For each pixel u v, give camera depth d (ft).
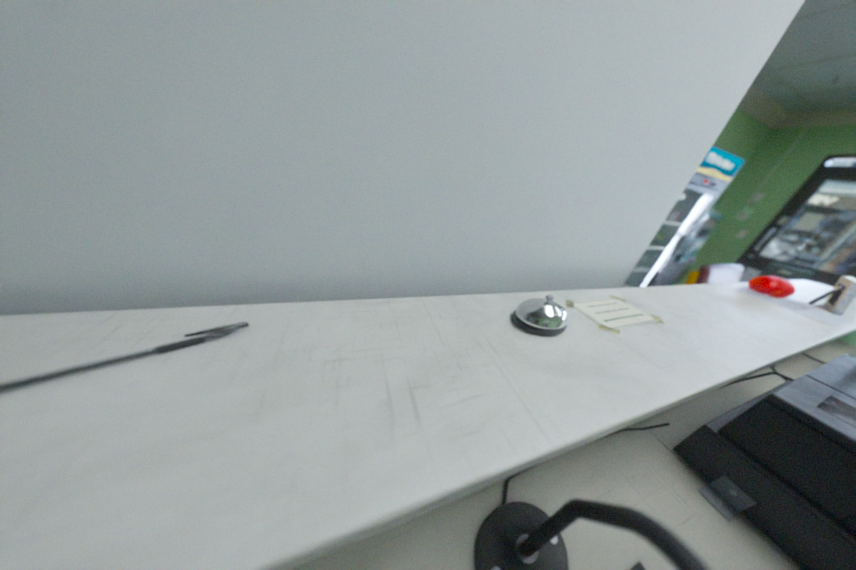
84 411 0.589
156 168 0.845
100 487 0.476
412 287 1.552
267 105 0.867
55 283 0.903
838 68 6.122
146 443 0.552
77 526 0.428
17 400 0.587
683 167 1.954
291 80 0.856
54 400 0.600
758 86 7.538
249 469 0.541
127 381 0.672
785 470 1.067
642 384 1.018
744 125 8.855
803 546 1.012
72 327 0.803
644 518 0.505
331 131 0.975
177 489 0.492
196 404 0.647
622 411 0.869
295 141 0.949
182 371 0.726
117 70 0.710
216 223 0.991
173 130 0.813
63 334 0.773
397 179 1.168
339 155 1.028
